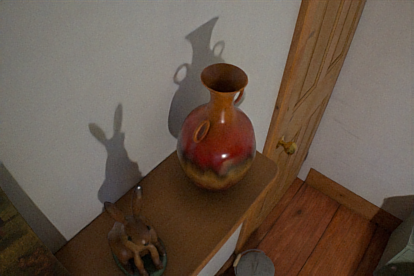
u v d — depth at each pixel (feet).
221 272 5.084
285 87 2.857
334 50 4.252
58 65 0.934
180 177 1.696
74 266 1.263
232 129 1.367
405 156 5.308
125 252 1.210
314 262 5.813
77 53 0.977
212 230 1.496
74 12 0.897
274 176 1.766
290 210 6.638
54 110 0.996
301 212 6.623
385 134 5.359
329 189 6.820
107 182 1.422
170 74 1.453
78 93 1.054
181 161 1.456
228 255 5.061
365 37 4.765
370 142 5.630
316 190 7.063
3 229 0.838
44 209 1.138
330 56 4.109
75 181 1.232
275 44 2.331
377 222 6.210
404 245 4.829
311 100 4.396
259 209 5.216
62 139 1.080
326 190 6.891
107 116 1.230
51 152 1.059
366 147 5.736
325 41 3.568
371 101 5.230
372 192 6.158
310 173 6.929
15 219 0.872
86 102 1.104
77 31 0.938
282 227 6.332
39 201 1.098
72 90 1.026
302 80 3.585
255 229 6.045
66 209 1.254
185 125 1.430
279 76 2.748
